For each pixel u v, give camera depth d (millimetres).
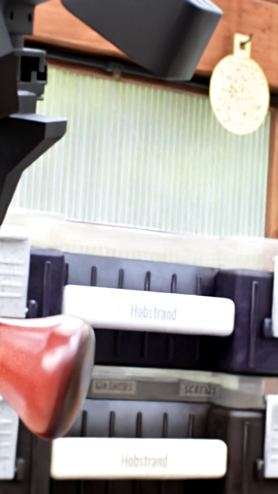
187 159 1489
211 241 1002
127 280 927
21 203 1365
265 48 1474
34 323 393
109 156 1428
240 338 928
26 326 393
